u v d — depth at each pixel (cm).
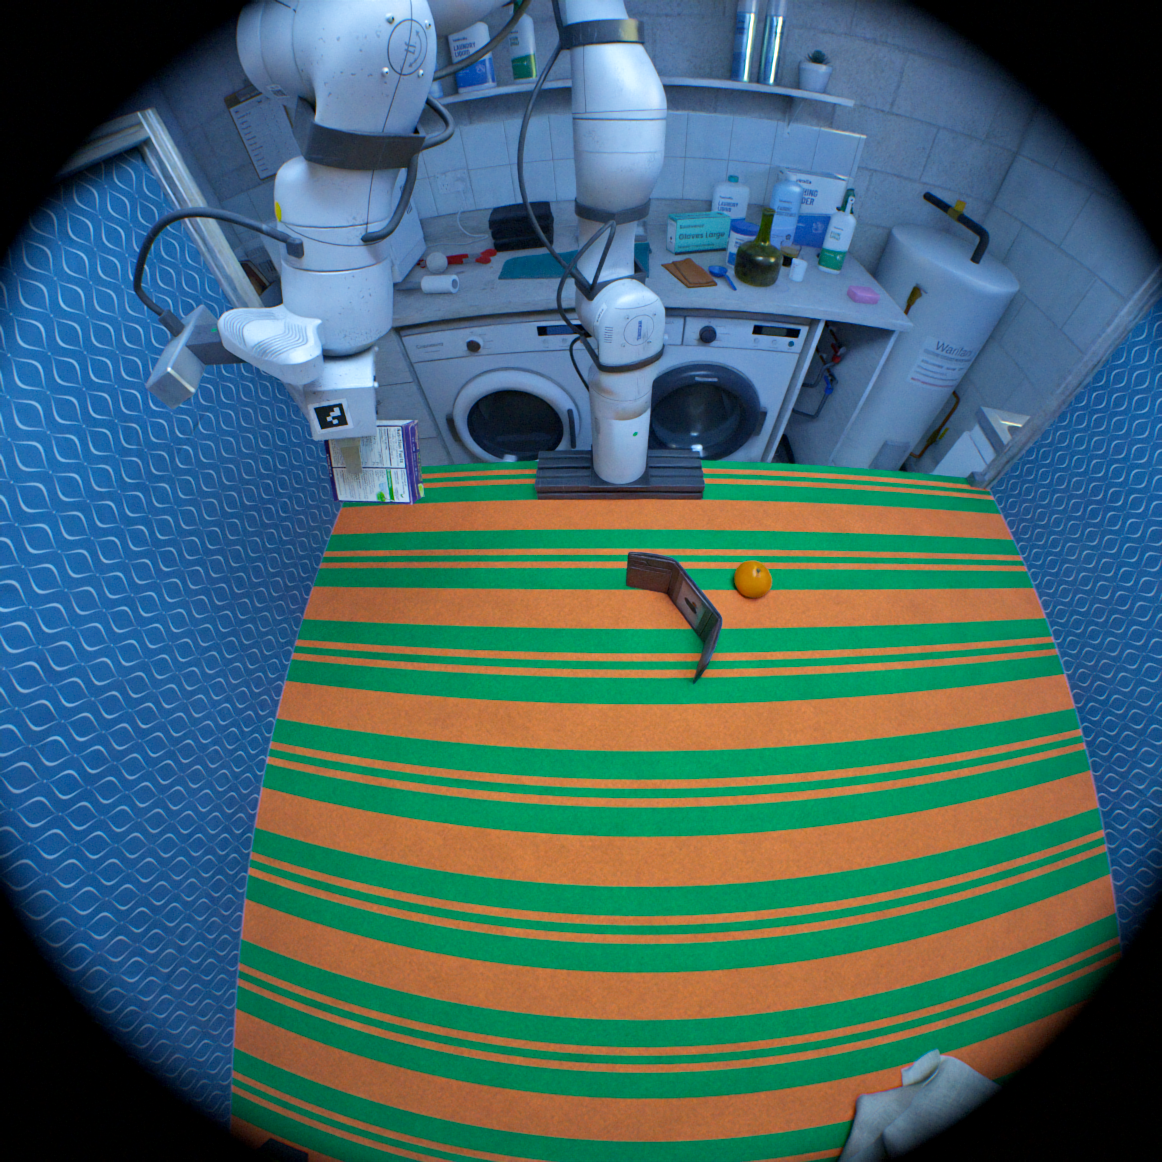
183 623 42.7
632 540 71.2
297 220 16.4
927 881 42.2
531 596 67.4
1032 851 40.7
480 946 43.7
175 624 41.5
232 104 77.4
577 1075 34.8
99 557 31.2
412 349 117.7
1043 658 54.6
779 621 62.7
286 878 47.3
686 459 74.8
